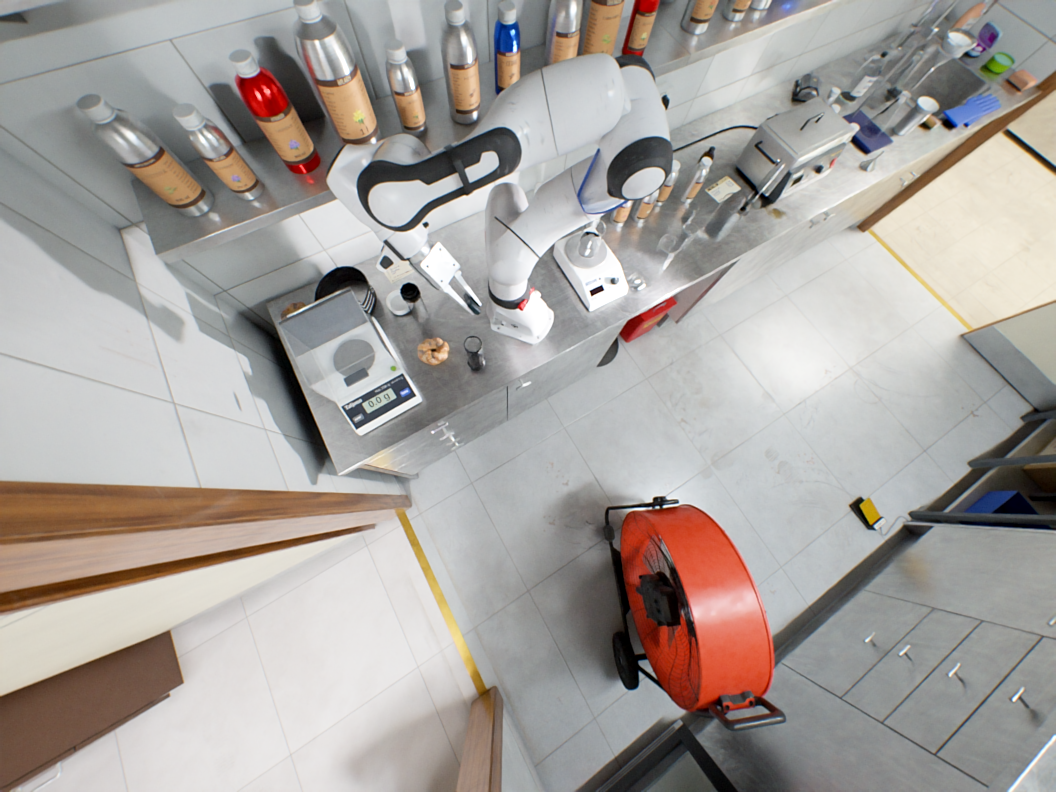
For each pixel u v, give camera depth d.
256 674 1.530
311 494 0.906
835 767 1.067
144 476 0.508
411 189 0.499
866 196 1.733
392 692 1.535
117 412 0.519
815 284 2.314
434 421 1.000
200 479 0.601
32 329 0.465
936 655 1.191
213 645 1.554
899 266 2.396
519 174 1.187
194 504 0.555
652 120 0.514
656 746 1.473
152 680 1.407
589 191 0.651
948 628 1.249
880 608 1.476
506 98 0.481
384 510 1.385
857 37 1.541
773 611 1.709
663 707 1.568
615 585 1.708
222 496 0.618
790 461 1.941
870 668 1.276
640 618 1.539
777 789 1.099
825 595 1.743
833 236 2.447
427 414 1.006
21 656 0.693
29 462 0.389
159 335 0.687
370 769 1.453
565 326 1.114
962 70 1.647
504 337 1.092
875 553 1.816
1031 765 0.825
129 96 0.590
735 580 1.070
